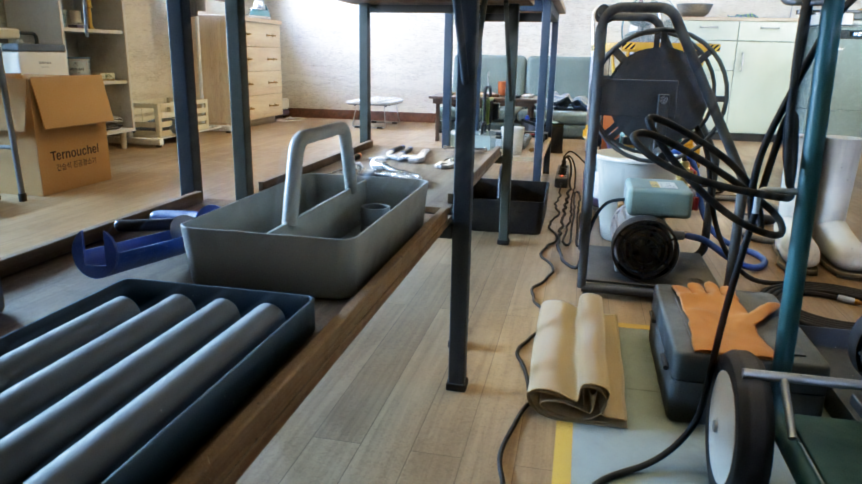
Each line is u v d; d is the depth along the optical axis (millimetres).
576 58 5245
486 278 1730
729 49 4712
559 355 1171
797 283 822
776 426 833
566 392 1059
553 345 1201
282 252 693
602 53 1458
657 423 1052
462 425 1037
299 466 925
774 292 1630
